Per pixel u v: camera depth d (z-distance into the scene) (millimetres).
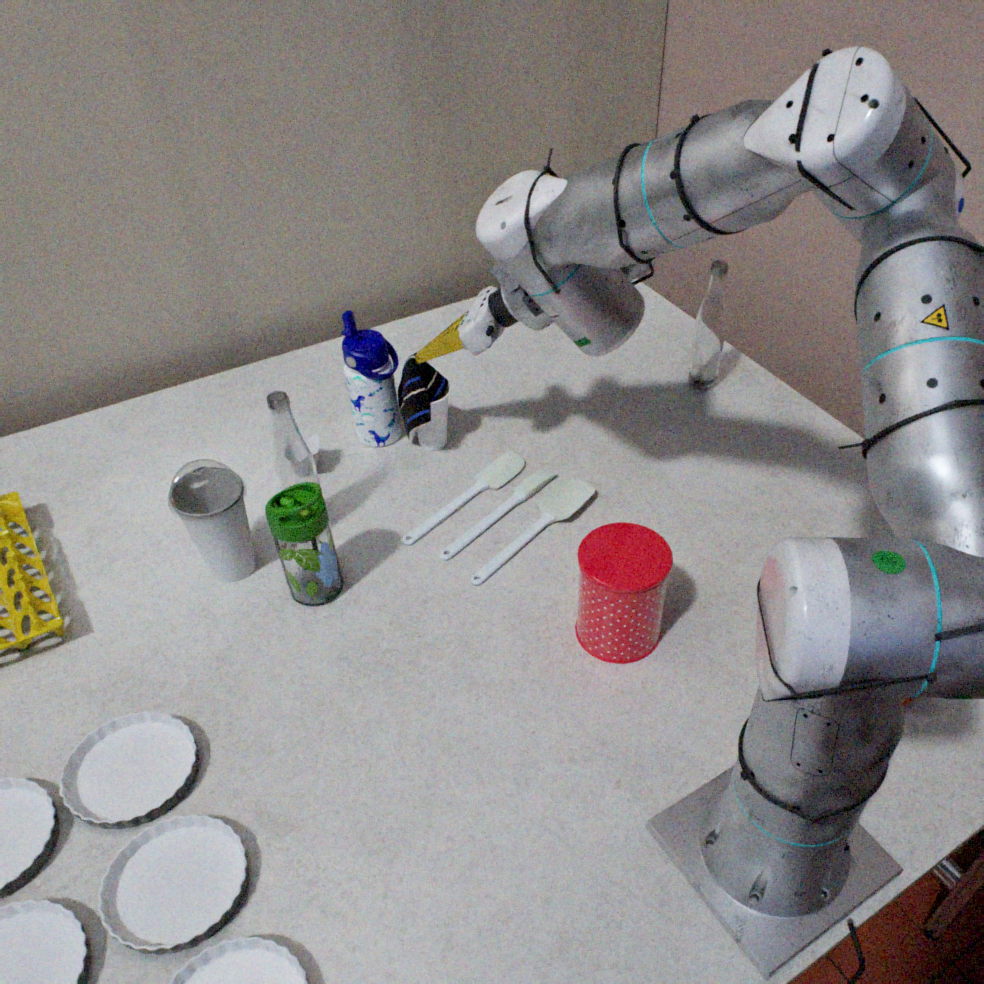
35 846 907
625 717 1049
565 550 1242
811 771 712
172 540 1228
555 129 1667
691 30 1621
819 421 1476
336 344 1587
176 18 1222
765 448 1420
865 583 605
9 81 1160
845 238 1514
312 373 1521
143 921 858
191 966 821
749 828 821
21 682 1054
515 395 1497
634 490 1336
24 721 1016
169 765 978
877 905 900
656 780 991
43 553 1202
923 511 651
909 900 1833
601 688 1077
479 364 1558
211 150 1350
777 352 1765
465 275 1754
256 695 1052
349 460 1362
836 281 1567
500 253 955
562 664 1101
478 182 1644
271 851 917
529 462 1374
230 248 1458
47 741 999
